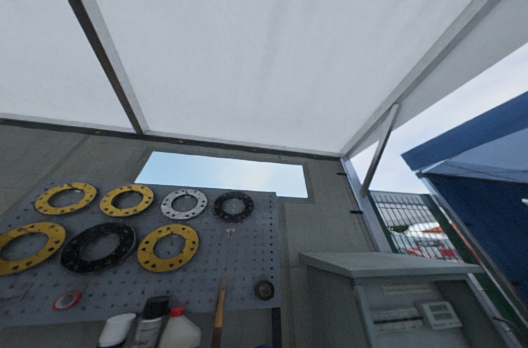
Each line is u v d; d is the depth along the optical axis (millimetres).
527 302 874
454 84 717
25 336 497
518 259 1071
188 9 640
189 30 691
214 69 814
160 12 645
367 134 1129
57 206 640
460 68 705
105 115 1014
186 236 648
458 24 690
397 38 746
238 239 698
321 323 544
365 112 1073
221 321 504
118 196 709
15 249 539
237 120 1075
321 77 866
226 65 801
